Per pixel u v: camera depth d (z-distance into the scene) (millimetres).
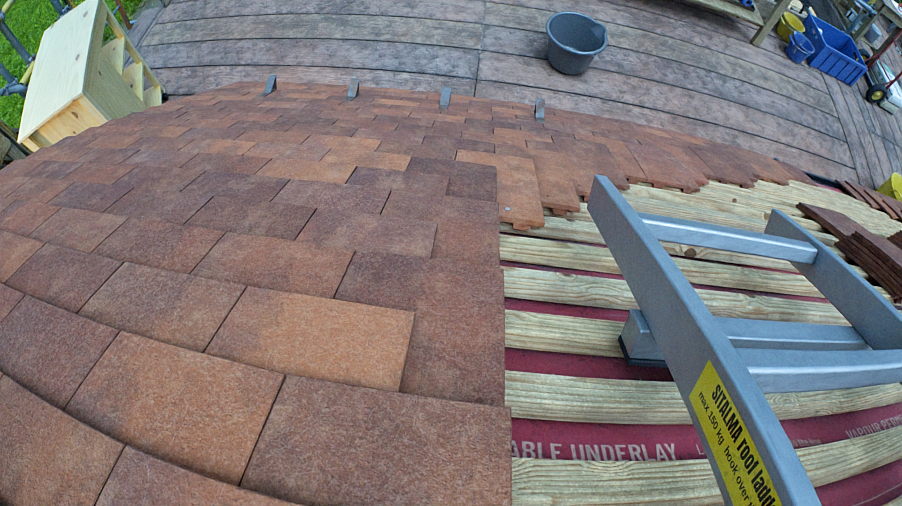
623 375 438
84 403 229
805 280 637
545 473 292
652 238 445
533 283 541
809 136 2282
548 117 1506
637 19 2525
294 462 236
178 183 611
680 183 1058
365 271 441
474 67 2289
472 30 2396
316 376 308
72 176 607
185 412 248
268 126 981
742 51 2512
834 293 468
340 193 624
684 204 990
